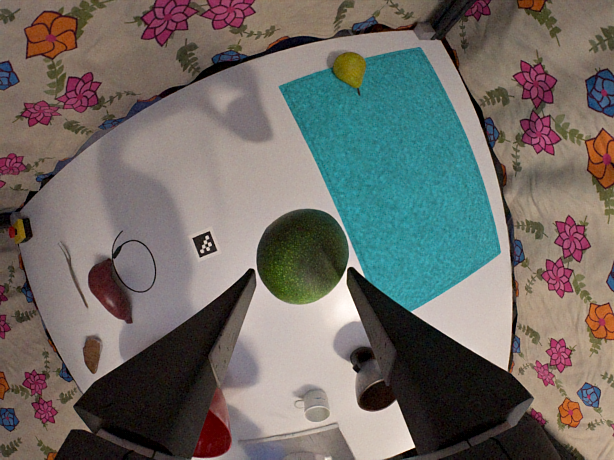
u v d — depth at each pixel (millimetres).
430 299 492
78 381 503
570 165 262
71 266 469
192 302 483
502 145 431
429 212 475
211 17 287
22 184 369
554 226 344
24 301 431
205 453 376
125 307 440
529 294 448
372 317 98
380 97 452
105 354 493
